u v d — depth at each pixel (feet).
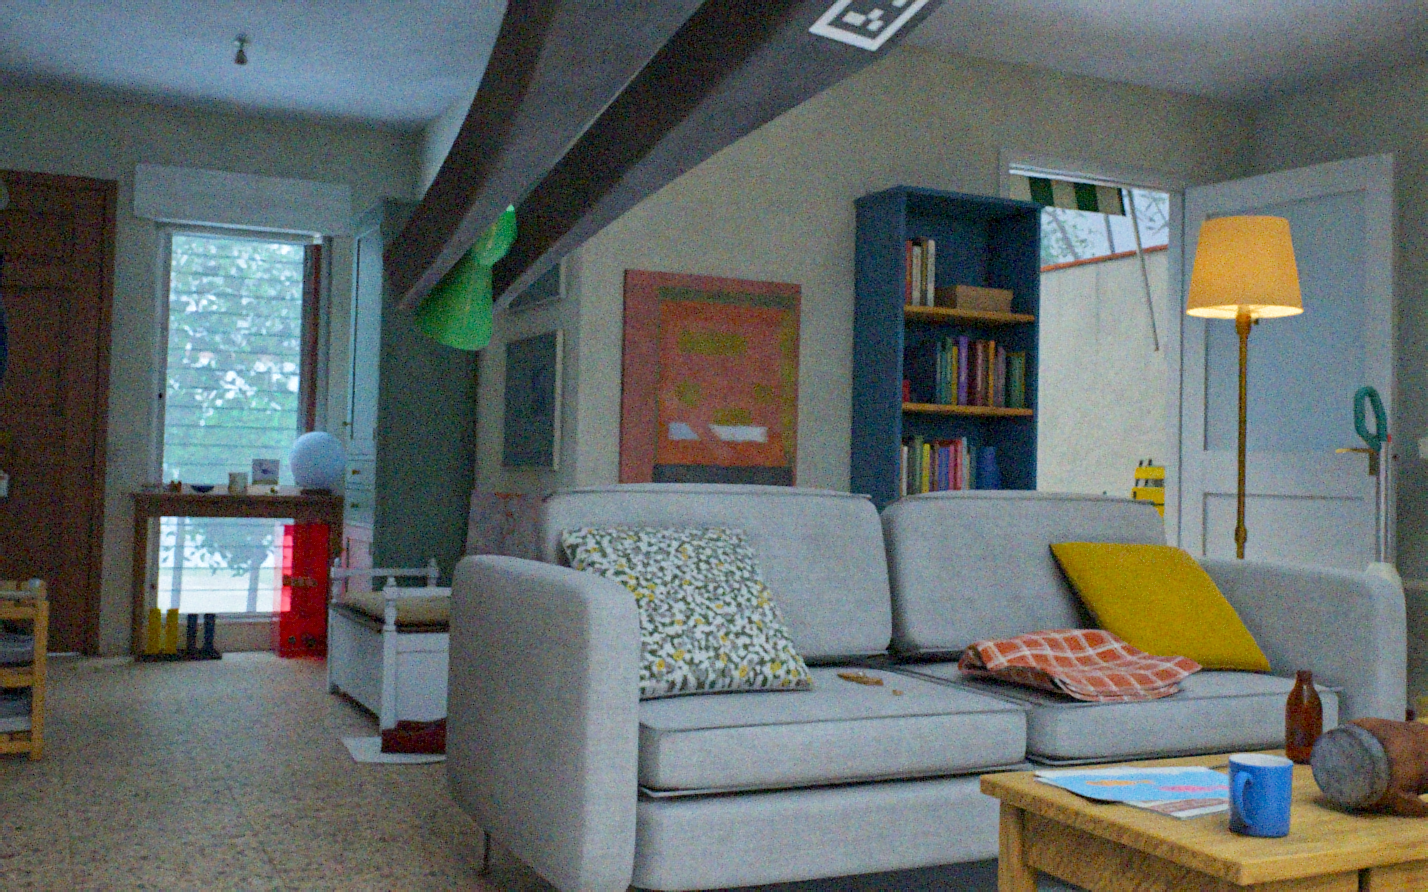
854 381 17.139
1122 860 6.615
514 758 8.850
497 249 0.999
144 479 21.425
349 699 17.673
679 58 0.910
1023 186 20.007
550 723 8.315
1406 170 17.738
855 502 11.111
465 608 9.996
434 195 0.969
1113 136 18.974
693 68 0.901
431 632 15.795
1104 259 22.679
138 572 20.386
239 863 10.332
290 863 10.372
